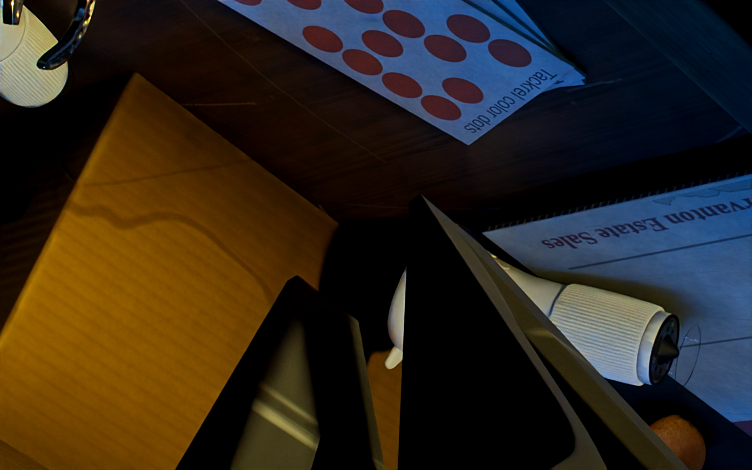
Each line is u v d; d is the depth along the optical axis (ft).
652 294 2.711
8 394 2.524
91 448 2.596
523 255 2.741
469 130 2.599
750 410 2.951
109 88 2.861
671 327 2.682
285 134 2.835
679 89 2.369
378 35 2.467
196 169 2.858
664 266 2.625
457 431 0.469
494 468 0.443
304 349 0.606
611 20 2.290
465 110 2.556
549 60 2.379
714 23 2.117
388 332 2.752
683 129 2.446
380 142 2.753
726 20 2.117
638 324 2.638
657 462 0.520
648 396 3.222
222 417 0.575
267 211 2.936
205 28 2.643
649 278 2.671
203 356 2.778
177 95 2.848
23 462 2.452
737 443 3.276
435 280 0.547
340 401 0.608
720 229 2.483
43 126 2.987
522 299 0.580
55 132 2.924
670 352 2.655
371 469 0.602
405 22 2.417
